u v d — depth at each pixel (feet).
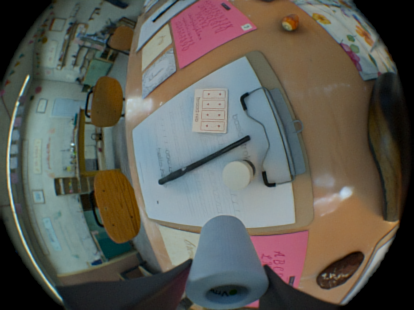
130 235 1.657
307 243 0.332
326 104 0.315
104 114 2.020
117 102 2.286
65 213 7.334
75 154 4.858
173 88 0.747
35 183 4.919
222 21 0.530
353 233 0.189
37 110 5.661
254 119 0.451
